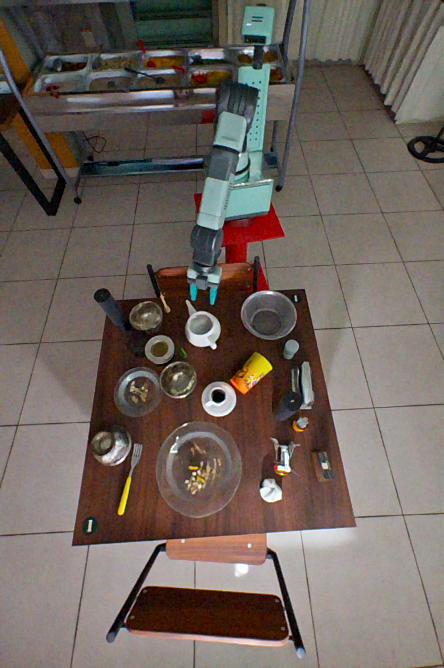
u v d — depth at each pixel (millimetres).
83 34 3074
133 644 1236
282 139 2891
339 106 3152
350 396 1695
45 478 1536
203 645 1228
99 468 883
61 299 2063
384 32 3030
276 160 2557
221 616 712
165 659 1212
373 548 1363
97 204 2513
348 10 3108
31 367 1829
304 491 841
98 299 895
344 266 2135
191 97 1834
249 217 1304
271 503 829
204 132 2980
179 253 2230
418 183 2540
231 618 707
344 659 1198
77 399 1728
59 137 2382
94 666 1208
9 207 2526
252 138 1171
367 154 2748
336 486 844
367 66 3380
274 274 2116
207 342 1017
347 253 2191
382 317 1931
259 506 827
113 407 968
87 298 2061
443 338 1849
